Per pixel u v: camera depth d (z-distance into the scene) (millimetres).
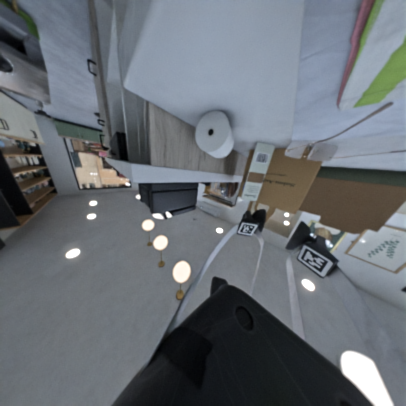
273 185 349
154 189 254
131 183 4451
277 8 57
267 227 2250
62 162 2884
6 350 620
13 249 1263
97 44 467
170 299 1029
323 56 75
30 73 638
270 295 1183
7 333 681
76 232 1715
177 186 305
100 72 502
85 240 1583
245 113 166
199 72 105
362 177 415
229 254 1724
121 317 856
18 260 1150
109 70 449
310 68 85
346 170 442
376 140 183
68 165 2985
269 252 1892
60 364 611
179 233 2094
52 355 635
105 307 900
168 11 64
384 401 603
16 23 496
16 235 1470
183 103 162
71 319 798
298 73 91
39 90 701
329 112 133
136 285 1105
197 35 75
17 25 500
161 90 139
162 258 1479
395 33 53
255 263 1609
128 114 315
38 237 1499
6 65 556
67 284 1014
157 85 130
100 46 469
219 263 1527
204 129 186
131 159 362
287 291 1248
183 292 1088
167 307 965
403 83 77
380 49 60
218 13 62
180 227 2306
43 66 664
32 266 1116
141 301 980
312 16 57
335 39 65
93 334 746
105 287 1043
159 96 152
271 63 87
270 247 2036
